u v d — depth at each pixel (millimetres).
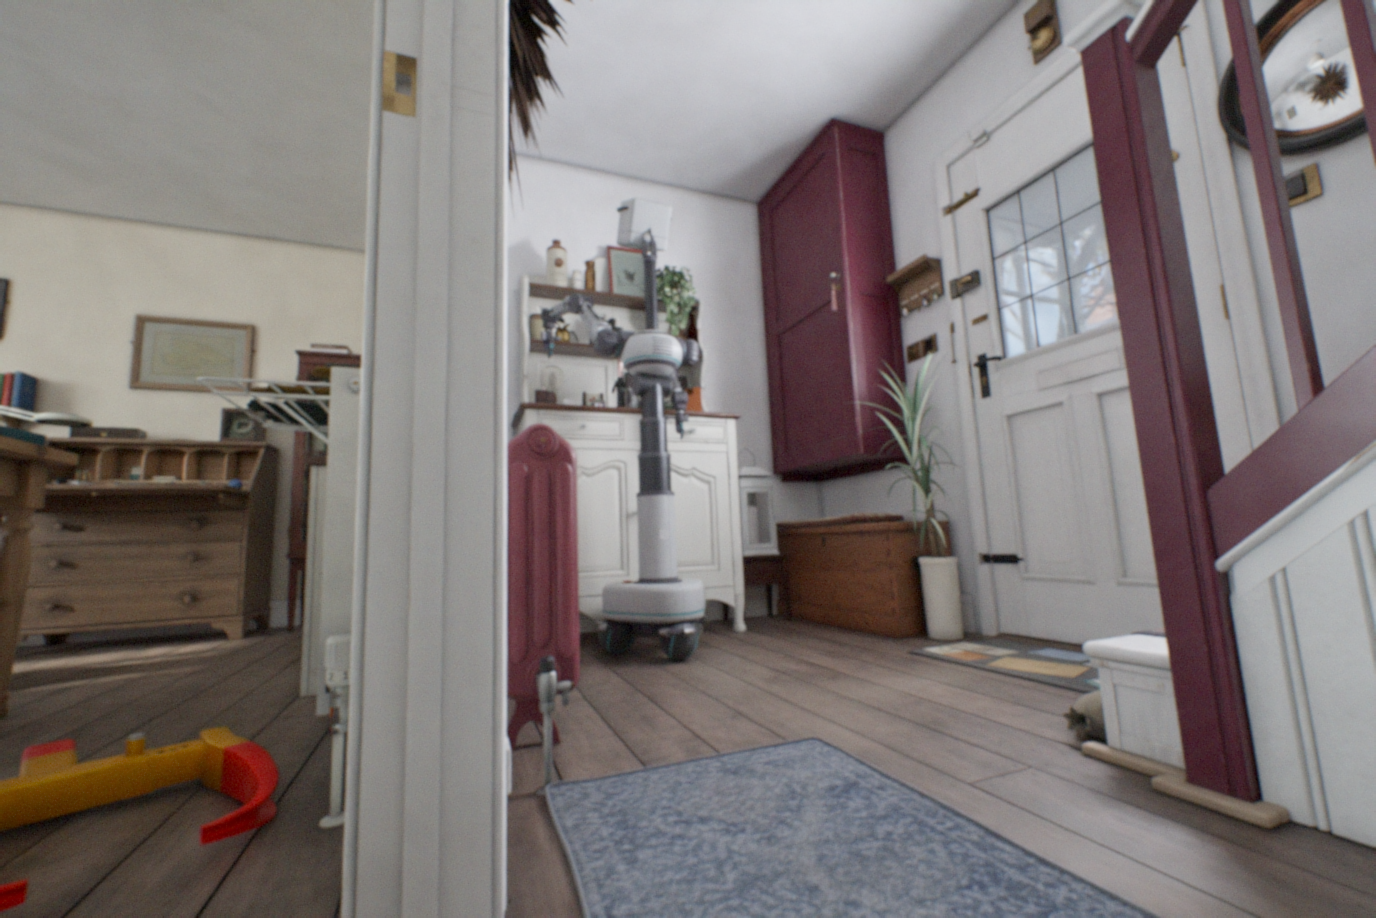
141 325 3293
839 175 2709
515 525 1060
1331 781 747
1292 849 719
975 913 612
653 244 2326
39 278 3166
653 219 2316
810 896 651
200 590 2852
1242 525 827
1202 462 875
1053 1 2029
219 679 1955
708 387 3133
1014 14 2187
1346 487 737
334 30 2184
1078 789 903
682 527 2507
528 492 1084
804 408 2943
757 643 2250
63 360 3155
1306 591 771
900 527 2304
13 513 1606
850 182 2740
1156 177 937
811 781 954
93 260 3265
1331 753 747
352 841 572
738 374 3214
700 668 1850
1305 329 777
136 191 3092
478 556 646
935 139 2543
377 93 681
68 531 2700
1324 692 754
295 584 3114
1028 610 2104
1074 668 1639
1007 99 2210
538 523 1076
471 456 658
